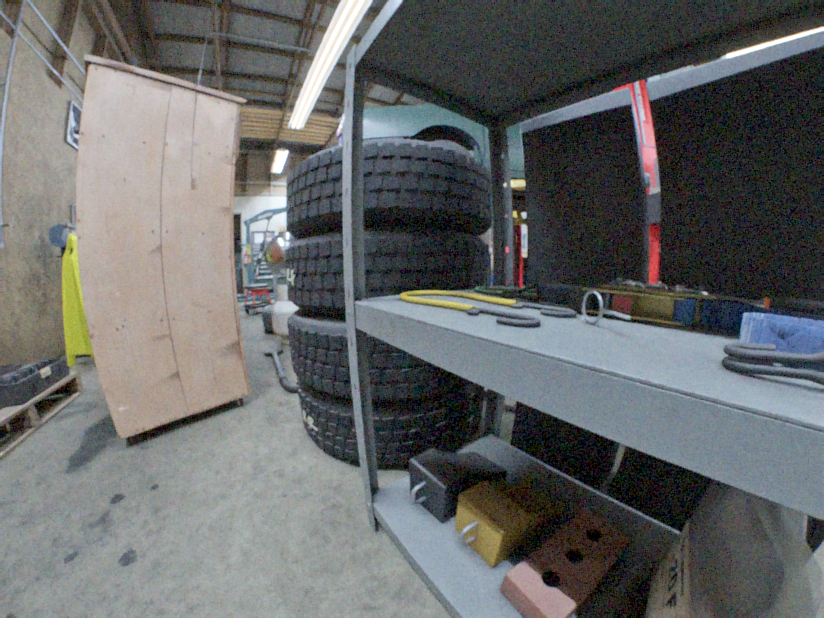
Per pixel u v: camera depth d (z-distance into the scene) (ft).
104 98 1.381
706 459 0.229
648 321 0.665
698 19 0.498
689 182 0.899
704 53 0.598
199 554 1.126
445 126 7.898
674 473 1.024
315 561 1.262
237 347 3.098
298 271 2.152
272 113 13.501
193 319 2.592
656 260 6.133
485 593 0.858
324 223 1.958
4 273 2.600
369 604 1.012
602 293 0.846
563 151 1.469
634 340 0.505
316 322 2.128
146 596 0.760
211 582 0.971
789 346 0.246
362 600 1.033
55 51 2.859
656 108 0.930
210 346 2.786
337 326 2.021
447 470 1.391
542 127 1.547
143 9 5.762
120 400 1.883
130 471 1.644
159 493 1.518
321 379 2.121
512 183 8.034
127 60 6.272
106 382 1.774
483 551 1.036
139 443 2.054
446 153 1.819
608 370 0.367
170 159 2.100
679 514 0.954
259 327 8.184
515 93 1.383
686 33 0.583
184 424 2.583
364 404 1.479
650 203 5.502
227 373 2.983
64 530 0.890
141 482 1.566
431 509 1.373
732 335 0.464
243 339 6.676
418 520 1.343
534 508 1.134
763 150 0.576
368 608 0.988
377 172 1.735
